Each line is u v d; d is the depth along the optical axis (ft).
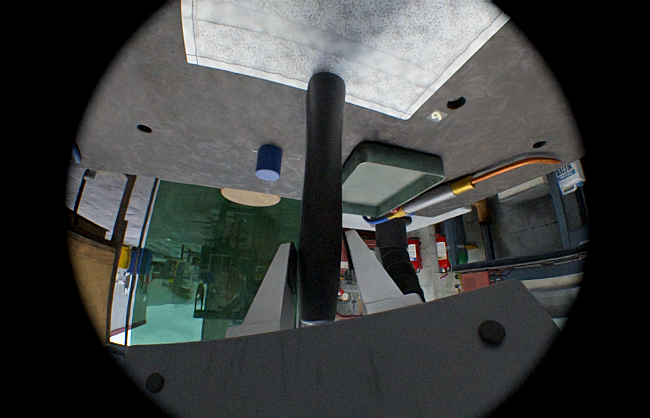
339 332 0.197
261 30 0.454
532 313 0.170
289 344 0.195
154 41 0.464
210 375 0.179
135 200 9.961
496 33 0.432
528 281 5.837
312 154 0.486
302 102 0.682
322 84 0.532
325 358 0.179
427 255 8.997
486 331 0.164
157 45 0.475
